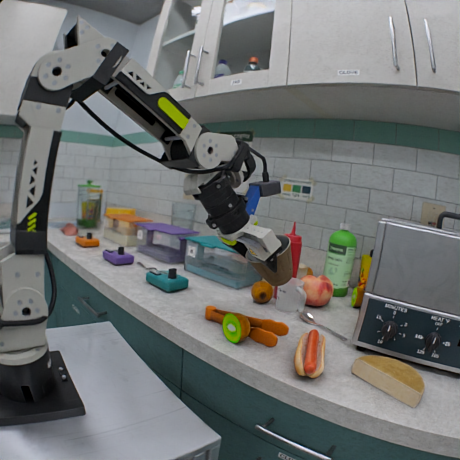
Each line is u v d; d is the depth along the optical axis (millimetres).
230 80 821
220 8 827
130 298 647
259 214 1164
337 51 603
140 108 384
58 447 212
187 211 1417
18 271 250
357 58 574
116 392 342
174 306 642
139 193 1669
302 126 1021
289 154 1065
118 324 763
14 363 236
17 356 243
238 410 506
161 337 637
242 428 505
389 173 839
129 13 1516
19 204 237
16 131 1300
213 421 553
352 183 923
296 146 1044
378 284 473
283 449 446
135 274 823
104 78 273
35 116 231
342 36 586
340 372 429
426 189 763
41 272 272
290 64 691
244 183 1198
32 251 258
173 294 714
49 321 1164
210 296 734
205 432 297
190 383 588
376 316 474
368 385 387
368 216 896
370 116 814
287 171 1075
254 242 459
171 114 354
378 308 472
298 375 420
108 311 796
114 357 427
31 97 221
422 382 339
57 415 254
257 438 480
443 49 427
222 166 445
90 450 225
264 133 1125
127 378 380
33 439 206
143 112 390
